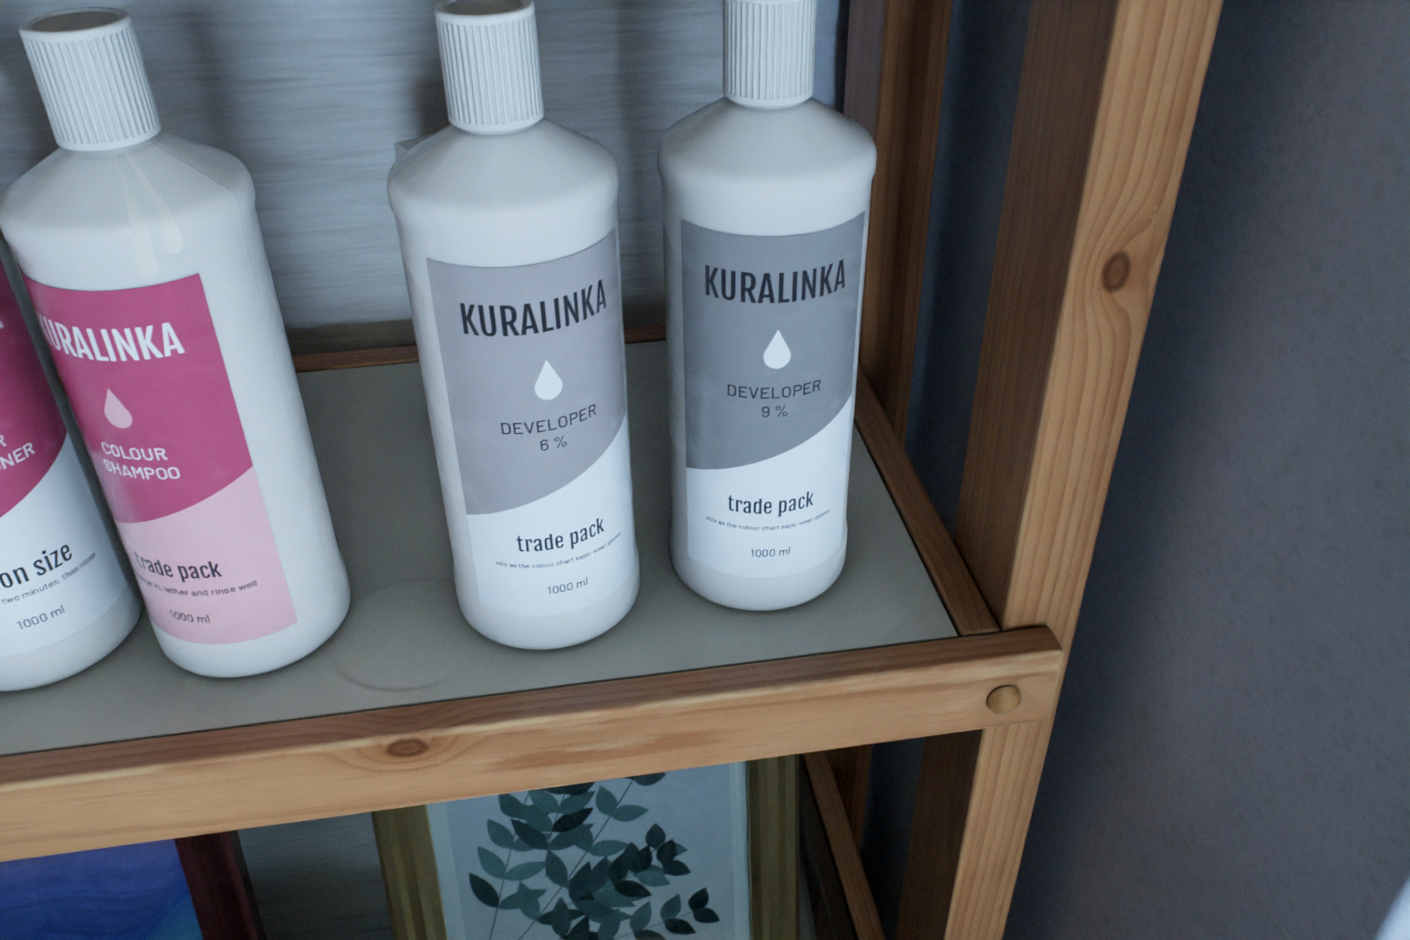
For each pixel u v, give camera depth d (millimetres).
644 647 521
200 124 683
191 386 426
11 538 463
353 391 697
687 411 492
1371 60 354
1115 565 550
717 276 444
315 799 490
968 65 665
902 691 511
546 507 473
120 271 396
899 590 551
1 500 454
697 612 539
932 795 660
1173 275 475
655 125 728
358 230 735
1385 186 353
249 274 430
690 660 514
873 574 560
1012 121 614
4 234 402
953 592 547
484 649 521
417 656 517
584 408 456
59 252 390
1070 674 612
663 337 746
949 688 515
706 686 499
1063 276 431
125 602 521
